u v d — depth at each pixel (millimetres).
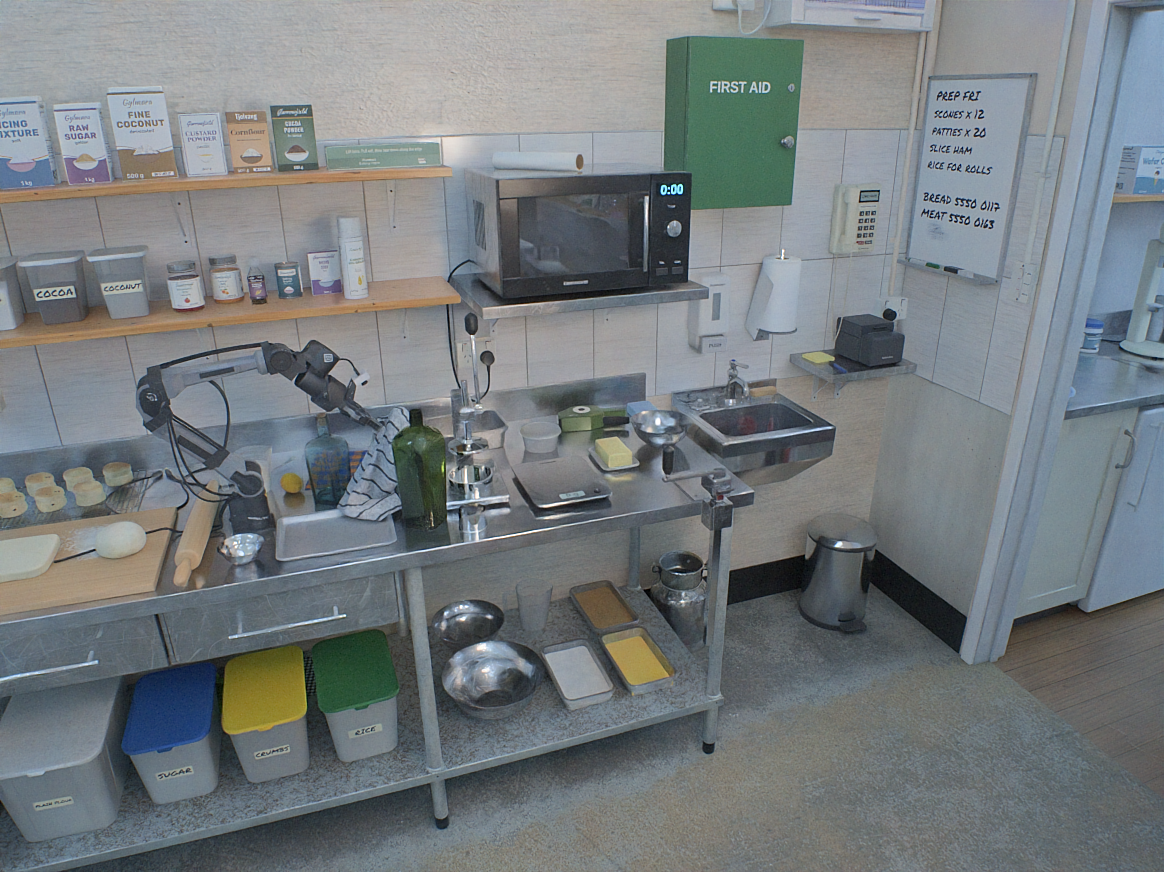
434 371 2317
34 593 1540
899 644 2807
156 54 1806
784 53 2157
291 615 1692
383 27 1948
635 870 1979
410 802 2186
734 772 2276
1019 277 2272
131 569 1625
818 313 2694
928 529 2823
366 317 2194
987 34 2270
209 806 1900
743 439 2343
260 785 1965
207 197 1950
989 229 2354
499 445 2232
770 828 2090
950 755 2312
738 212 2455
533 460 2159
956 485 2664
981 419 2519
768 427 2661
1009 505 2449
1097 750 2305
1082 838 2018
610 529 1870
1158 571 2946
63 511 1903
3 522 1851
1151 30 2742
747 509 2915
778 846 2037
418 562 1732
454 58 2030
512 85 2102
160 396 1608
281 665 2096
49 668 1515
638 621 2543
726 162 2220
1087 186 2075
